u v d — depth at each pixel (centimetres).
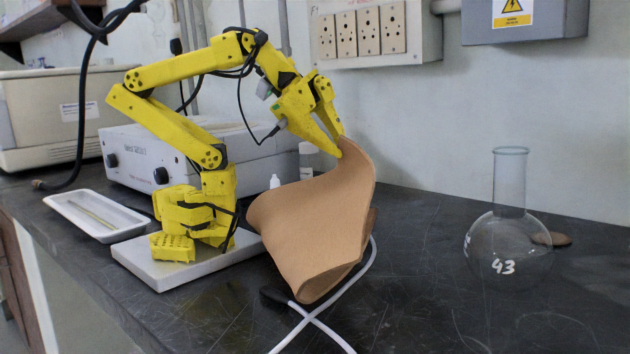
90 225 75.3
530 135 65.8
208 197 54.9
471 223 64.2
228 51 49.4
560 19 52.4
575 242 55.5
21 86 119.8
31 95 121.6
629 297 42.9
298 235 46.1
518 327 39.7
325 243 41.9
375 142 88.0
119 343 122.6
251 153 82.3
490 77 68.4
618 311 40.8
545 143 64.5
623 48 55.3
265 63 49.8
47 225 78.4
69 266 64.2
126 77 49.6
